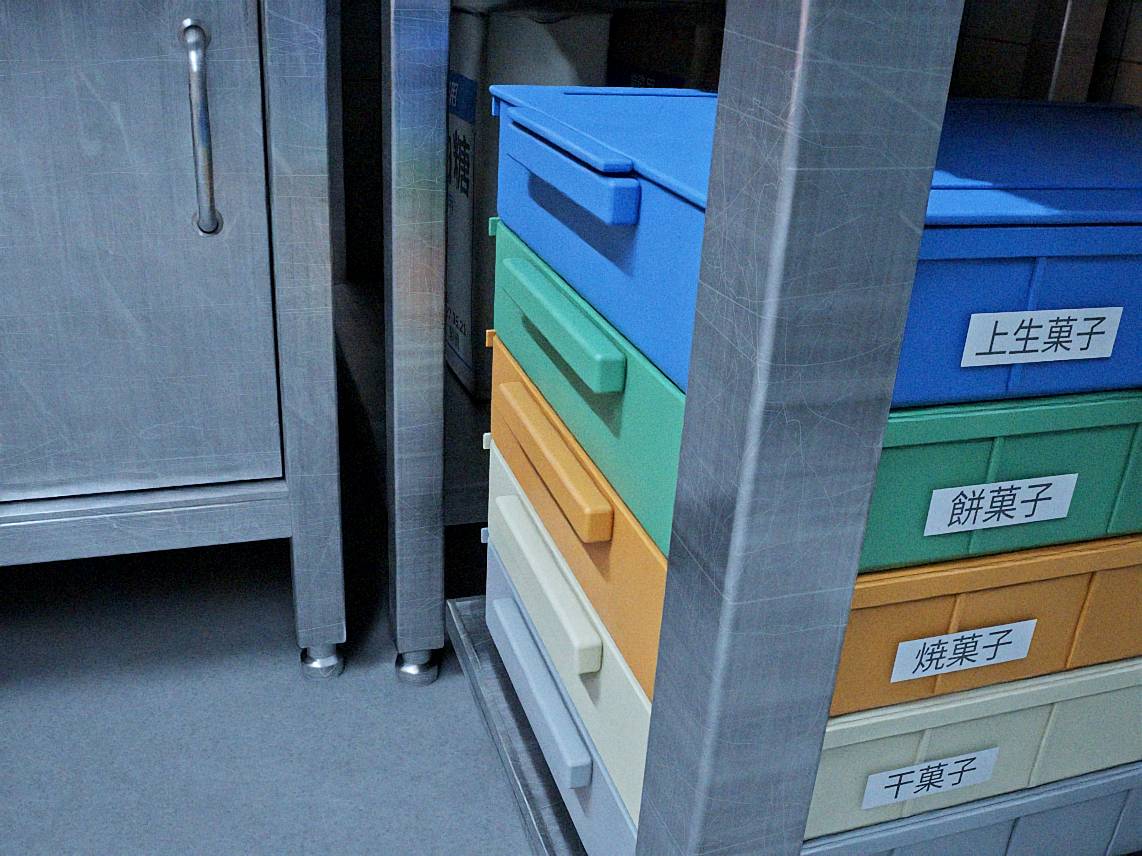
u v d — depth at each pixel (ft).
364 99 4.085
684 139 1.507
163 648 2.923
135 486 2.552
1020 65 3.093
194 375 2.487
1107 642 1.579
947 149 1.577
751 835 0.993
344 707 2.746
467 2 2.907
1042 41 2.690
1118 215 1.235
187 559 3.345
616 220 1.343
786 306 0.766
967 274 1.219
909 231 0.772
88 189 2.251
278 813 2.396
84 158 2.223
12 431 2.408
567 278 1.653
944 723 1.521
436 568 2.698
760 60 0.742
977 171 1.415
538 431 1.743
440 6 2.152
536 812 1.884
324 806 2.425
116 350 2.407
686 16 3.553
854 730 1.466
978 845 1.692
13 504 2.481
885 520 1.336
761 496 0.830
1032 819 1.709
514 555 1.914
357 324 3.769
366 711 2.737
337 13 3.780
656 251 1.312
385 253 2.422
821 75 0.701
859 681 1.443
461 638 2.349
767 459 0.817
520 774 1.969
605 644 1.616
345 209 4.079
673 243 1.261
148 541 2.525
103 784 2.440
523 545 1.866
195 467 2.579
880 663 1.441
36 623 2.989
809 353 0.789
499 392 1.924
